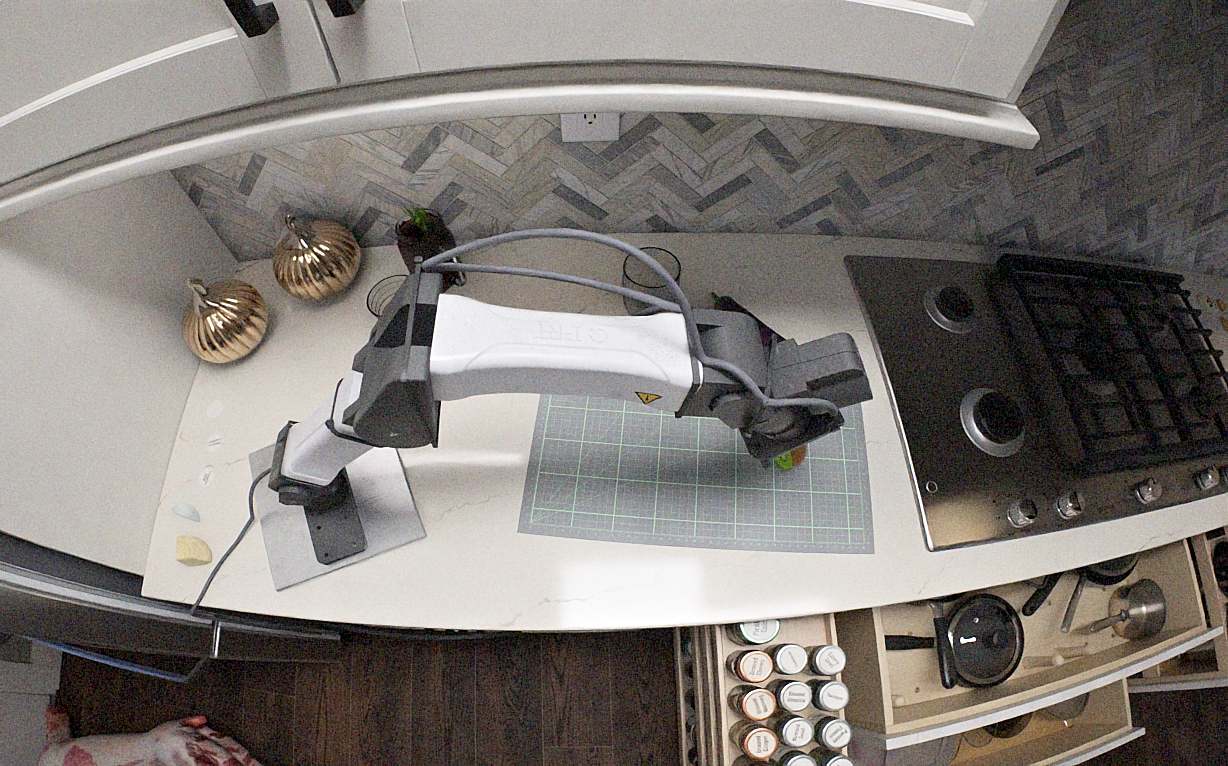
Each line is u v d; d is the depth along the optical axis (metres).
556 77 0.344
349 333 0.810
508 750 1.264
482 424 0.734
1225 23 0.384
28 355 0.443
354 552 0.628
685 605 0.619
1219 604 0.764
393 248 0.896
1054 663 0.806
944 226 0.870
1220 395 0.689
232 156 0.677
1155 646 0.737
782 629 0.762
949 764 1.061
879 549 0.645
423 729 1.284
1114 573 0.906
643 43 0.306
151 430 0.668
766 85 0.346
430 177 0.767
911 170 0.757
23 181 0.334
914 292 0.838
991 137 0.353
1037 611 0.951
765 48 0.306
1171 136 0.598
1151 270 0.838
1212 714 1.104
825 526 0.660
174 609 0.716
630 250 0.311
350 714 1.293
